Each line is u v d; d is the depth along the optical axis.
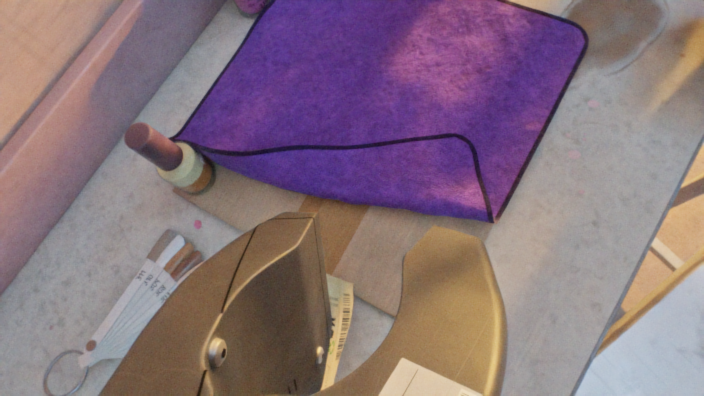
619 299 0.290
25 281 0.360
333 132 0.347
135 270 0.347
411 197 0.310
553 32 0.346
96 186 0.375
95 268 0.353
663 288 0.380
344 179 0.326
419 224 0.319
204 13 0.394
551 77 0.336
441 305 0.100
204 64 0.393
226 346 0.102
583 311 0.290
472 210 0.298
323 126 0.349
